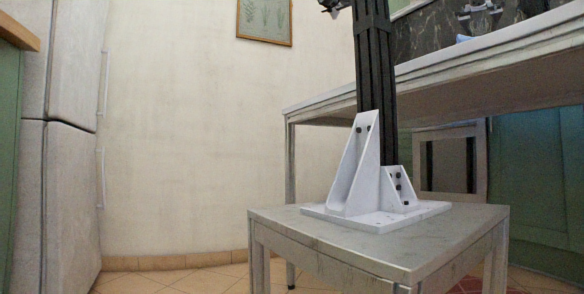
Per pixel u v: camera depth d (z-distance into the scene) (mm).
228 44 1741
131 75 1436
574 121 956
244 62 1790
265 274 590
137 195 1425
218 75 1702
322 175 2038
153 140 1491
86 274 938
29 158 683
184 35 1602
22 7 691
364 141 519
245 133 1771
